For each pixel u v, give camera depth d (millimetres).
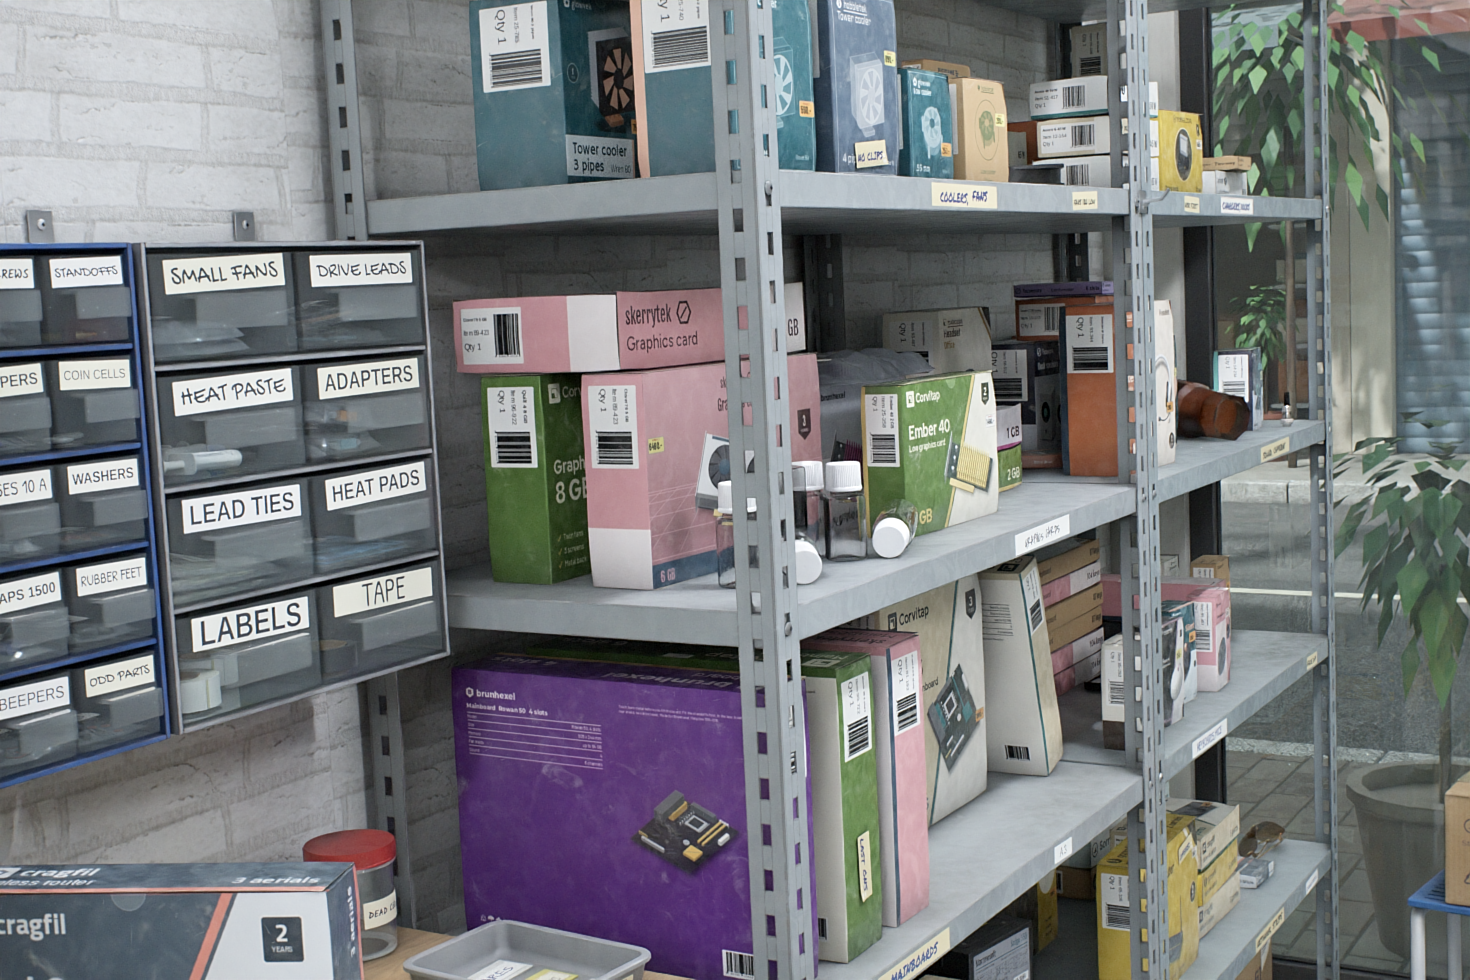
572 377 1715
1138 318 2215
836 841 1677
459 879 1864
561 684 1682
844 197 1586
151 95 1517
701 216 1600
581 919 1701
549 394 1683
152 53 1517
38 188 1425
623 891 1671
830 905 1688
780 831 1512
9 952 1162
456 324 1720
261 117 1621
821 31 1659
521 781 1719
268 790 1640
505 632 1921
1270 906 2808
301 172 1663
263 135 1623
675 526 1661
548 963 1542
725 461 1726
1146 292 2238
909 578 1704
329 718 1703
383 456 1524
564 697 1682
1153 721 2283
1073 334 2348
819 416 1875
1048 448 2673
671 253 2176
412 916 1732
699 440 1688
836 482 1738
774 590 1489
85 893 1155
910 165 1823
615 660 1777
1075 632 2761
